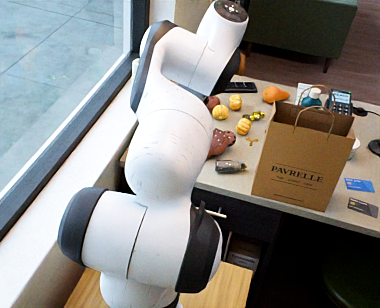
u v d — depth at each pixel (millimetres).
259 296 2189
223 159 1530
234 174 1478
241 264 1717
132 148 613
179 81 876
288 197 1384
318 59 4072
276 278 2274
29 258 1083
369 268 1802
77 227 584
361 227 1361
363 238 2080
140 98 711
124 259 580
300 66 3949
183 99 677
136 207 599
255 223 1478
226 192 1430
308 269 2335
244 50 4086
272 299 2184
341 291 1722
